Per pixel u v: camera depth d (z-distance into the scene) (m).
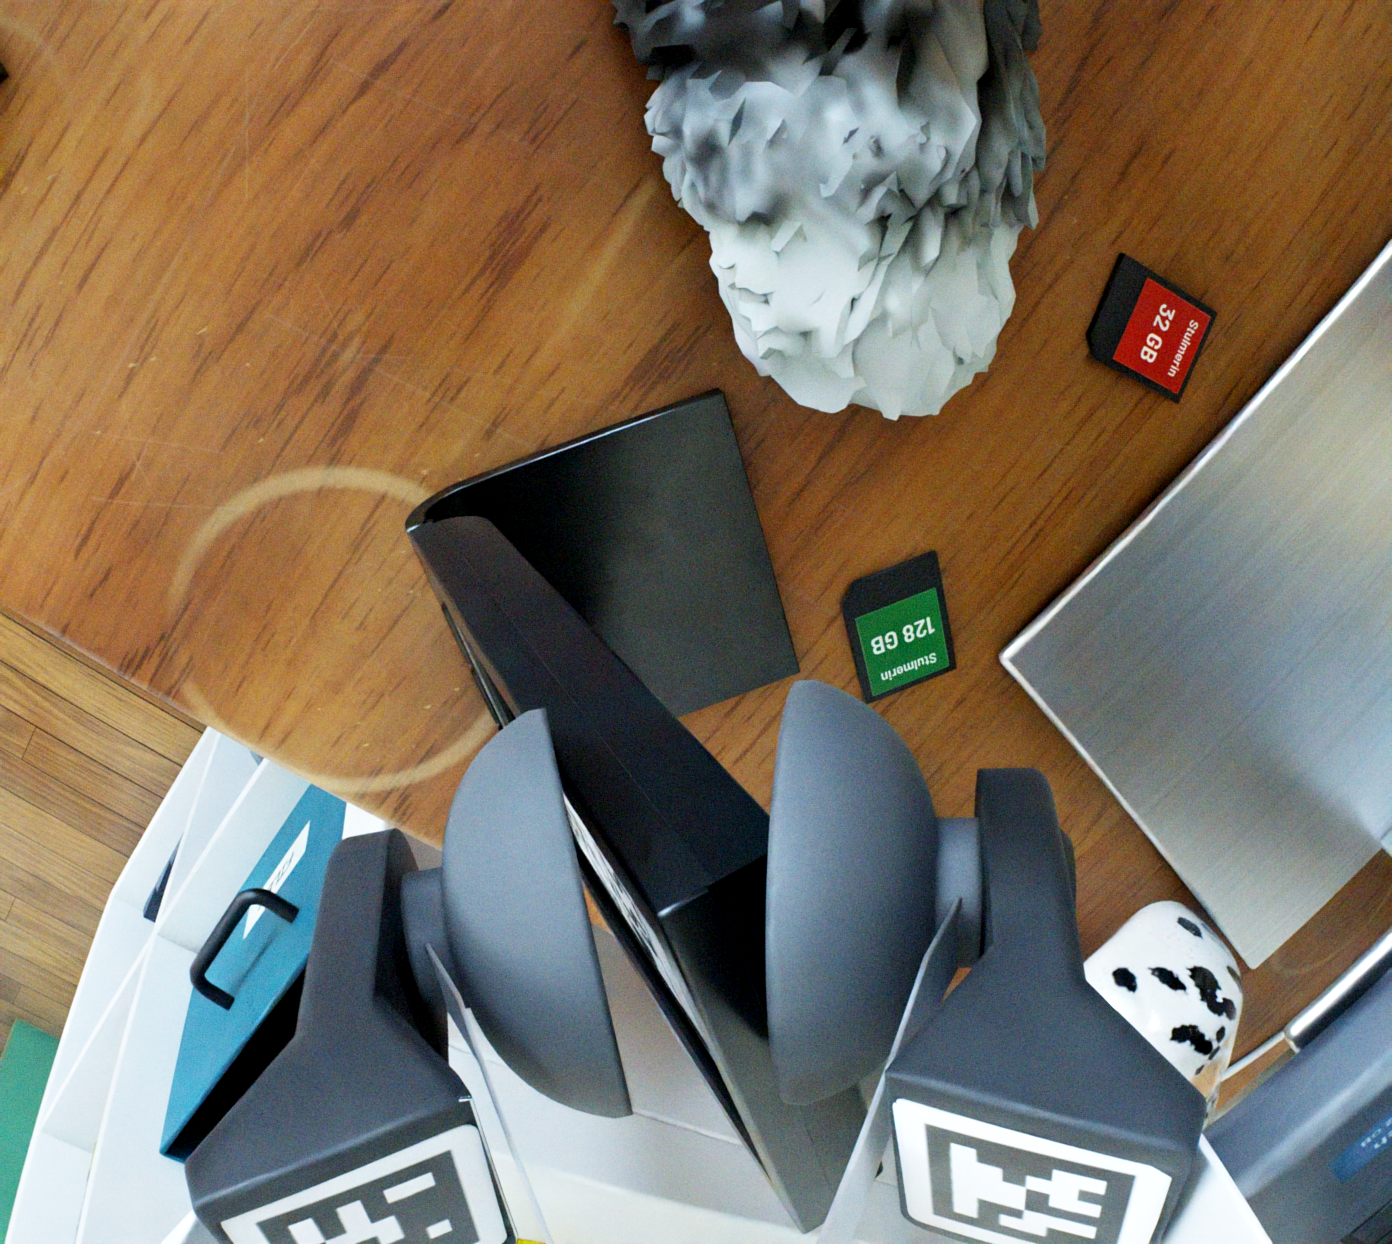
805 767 0.075
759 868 0.080
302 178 0.153
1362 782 0.276
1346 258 0.190
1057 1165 0.050
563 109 0.155
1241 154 0.174
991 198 0.126
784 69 0.124
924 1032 0.056
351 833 0.368
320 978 0.068
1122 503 0.212
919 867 0.076
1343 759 0.267
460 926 0.079
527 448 0.184
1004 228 0.137
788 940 0.070
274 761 0.208
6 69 0.131
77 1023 0.898
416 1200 0.058
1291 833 0.279
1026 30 0.116
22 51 0.130
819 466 0.196
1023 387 0.194
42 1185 0.721
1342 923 0.329
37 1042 1.190
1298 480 0.211
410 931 0.084
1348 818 0.283
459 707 0.209
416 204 0.159
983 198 0.126
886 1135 0.064
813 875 0.071
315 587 0.190
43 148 0.140
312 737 0.206
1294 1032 0.126
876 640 0.216
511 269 0.167
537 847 0.075
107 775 1.034
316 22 0.140
